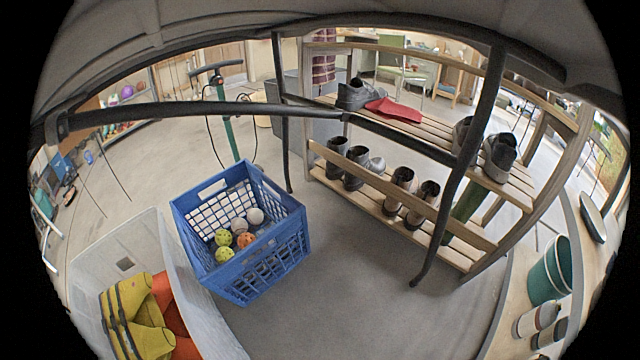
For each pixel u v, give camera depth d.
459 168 0.242
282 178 0.971
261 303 0.463
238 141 1.287
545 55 0.075
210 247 0.602
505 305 0.284
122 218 0.590
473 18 0.120
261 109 0.223
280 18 0.312
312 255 0.629
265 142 1.273
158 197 0.779
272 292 0.501
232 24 0.283
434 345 0.316
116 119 0.089
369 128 0.343
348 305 0.476
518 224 0.297
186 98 2.292
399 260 0.604
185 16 0.127
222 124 1.552
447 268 0.547
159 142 1.315
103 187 0.735
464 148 0.224
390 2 0.162
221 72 2.641
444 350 0.289
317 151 0.796
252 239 0.598
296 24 0.321
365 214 0.790
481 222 0.624
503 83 0.232
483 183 0.348
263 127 1.472
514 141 0.322
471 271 0.436
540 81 0.133
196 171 0.990
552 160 1.241
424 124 0.578
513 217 0.687
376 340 0.370
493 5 0.065
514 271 0.372
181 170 0.991
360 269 0.584
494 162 0.334
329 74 0.812
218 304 0.428
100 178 0.809
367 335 0.387
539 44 0.071
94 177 0.800
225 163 1.065
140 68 0.243
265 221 0.743
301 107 0.276
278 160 1.101
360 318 0.437
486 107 0.172
